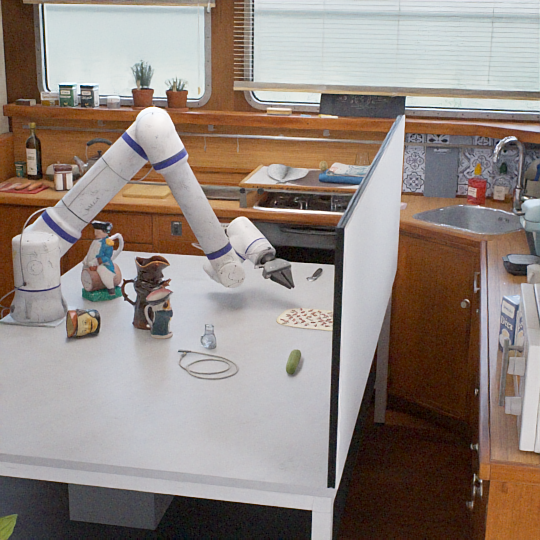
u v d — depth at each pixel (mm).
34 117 4944
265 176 4518
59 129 4886
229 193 4648
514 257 3504
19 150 5010
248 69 4737
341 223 2232
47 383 2963
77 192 3559
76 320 3292
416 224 4119
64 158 4973
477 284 3973
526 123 4535
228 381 2994
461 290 4039
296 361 3074
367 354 2962
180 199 3487
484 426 2278
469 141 4546
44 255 3404
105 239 3688
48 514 3147
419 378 4296
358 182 4343
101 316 3545
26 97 5007
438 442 4182
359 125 4560
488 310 3071
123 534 3040
